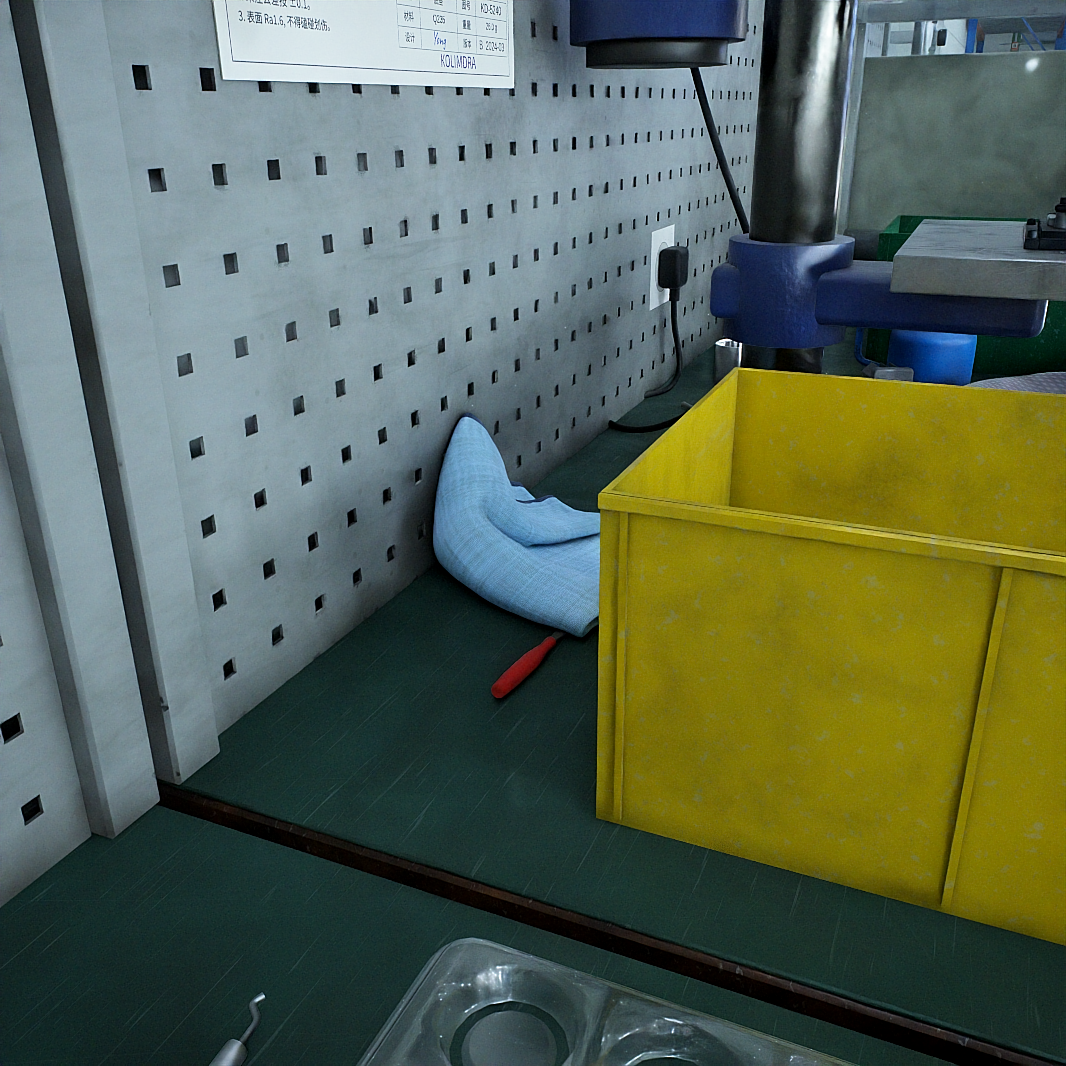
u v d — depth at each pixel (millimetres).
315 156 499
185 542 437
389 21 538
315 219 506
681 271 1030
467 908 385
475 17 620
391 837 423
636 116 912
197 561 463
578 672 546
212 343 451
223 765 472
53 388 362
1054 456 498
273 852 416
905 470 531
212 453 462
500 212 692
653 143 966
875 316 683
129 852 417
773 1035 330
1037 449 501
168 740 448
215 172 485
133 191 398
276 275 485
